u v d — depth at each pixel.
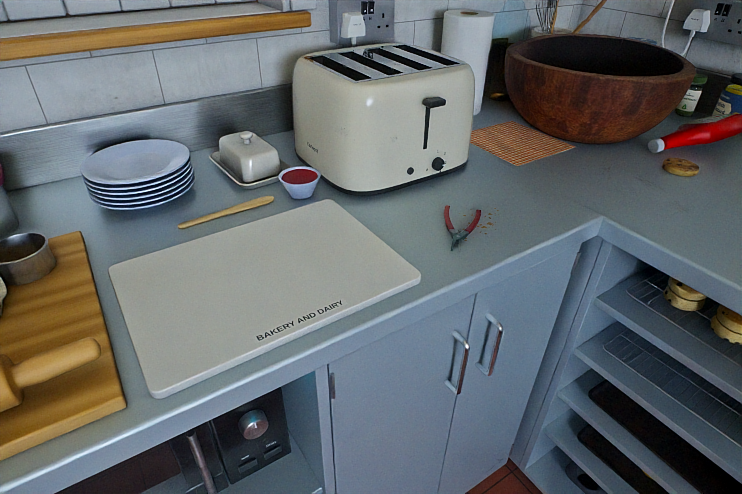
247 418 0.683
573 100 0.913
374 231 0.725
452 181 0.866
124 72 0.831
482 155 0.963
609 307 0.859
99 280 0.618
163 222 0.737
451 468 1.038
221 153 0.884
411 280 0.610
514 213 0.775
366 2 0.971
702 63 1.181
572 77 0.891
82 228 0.720
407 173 0.815
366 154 0.757
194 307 0.561
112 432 0.437
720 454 0.769
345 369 0.623
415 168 0.819
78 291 0.573
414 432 0.838
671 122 1.145
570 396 1.030
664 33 1.191
